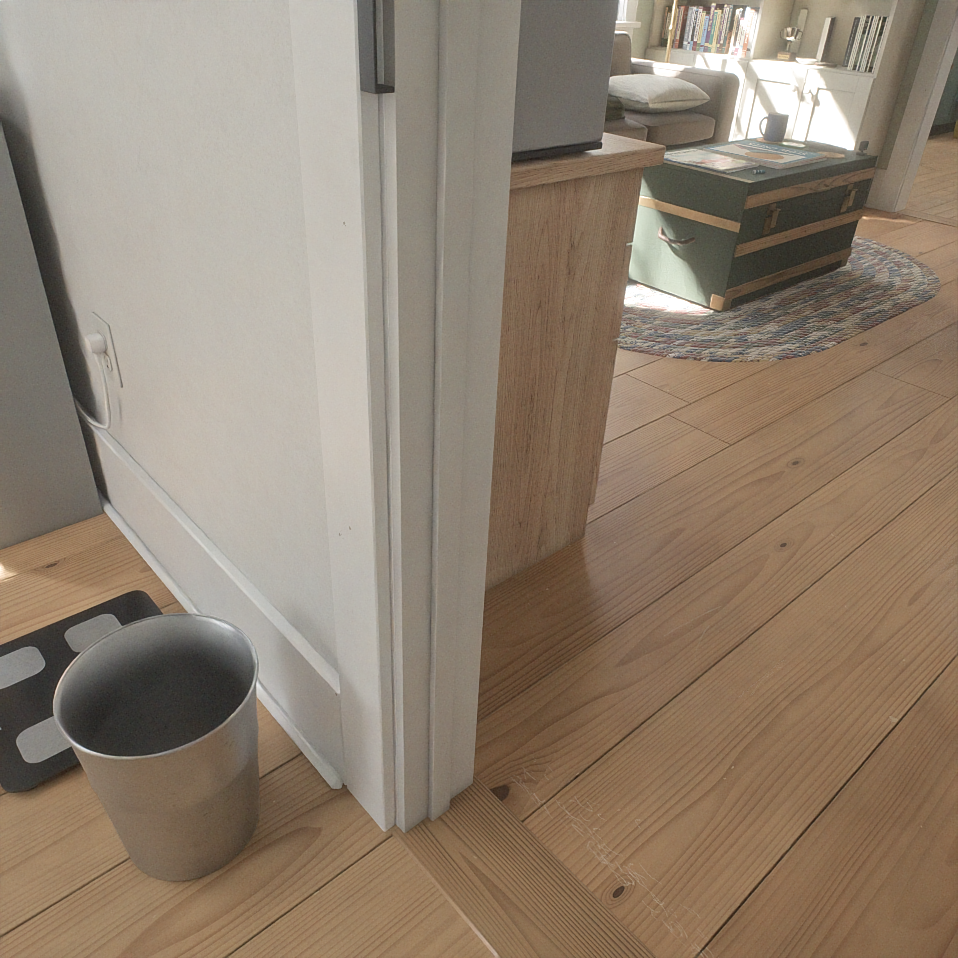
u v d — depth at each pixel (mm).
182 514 1304
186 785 872
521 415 1311
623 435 1990
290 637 1081
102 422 1527
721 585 1514
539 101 1040
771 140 3092
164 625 996
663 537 1634
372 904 972
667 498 1757
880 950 955
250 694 895
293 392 857
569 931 953
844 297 2928
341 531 838
